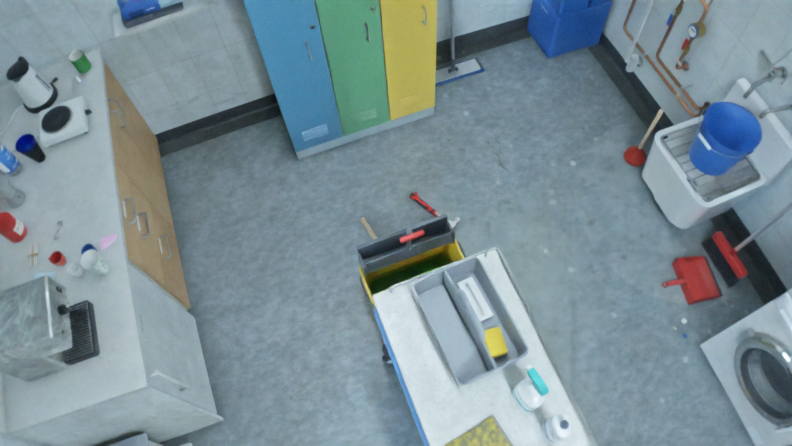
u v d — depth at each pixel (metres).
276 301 2.965
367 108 3.166
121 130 2.685
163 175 3.236
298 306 2.948
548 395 1.791
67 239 2.170
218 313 2.947
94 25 2.582
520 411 1.772
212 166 3.382
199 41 2.926
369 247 2.675
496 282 1.980
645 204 3.134
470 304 1.753
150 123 3.294
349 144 3.408
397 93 3.149
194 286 3.024
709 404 2.606
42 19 2.432
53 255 2.092
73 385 1.893
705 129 2.415
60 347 1.748
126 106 2.910
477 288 1.935
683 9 2.810
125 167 2.563
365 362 2.797
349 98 3.035
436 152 3.354
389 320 1.934
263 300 2.971
